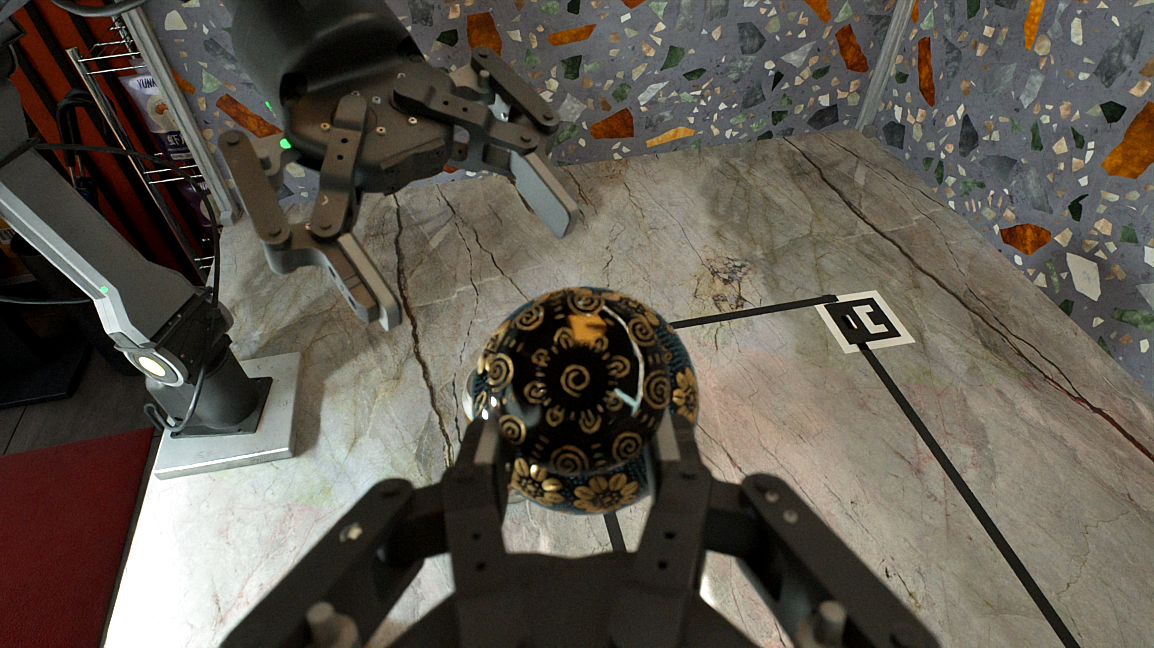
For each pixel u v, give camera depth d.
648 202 0.979
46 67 1.445
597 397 0.171
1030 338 0.760
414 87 0.272
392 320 0.241
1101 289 0.734
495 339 0.245
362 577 0.137
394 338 0.787
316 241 0.242
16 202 0.480
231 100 0.864
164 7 0.764
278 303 0.837
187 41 0.798
